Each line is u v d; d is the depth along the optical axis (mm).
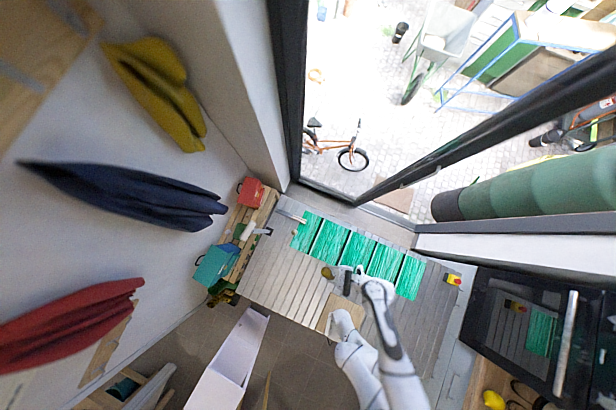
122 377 1636
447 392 916
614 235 624
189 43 407
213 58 425
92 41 348
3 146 290
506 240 984
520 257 887
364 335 974
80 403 1223
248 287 1025
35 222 379
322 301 1008
